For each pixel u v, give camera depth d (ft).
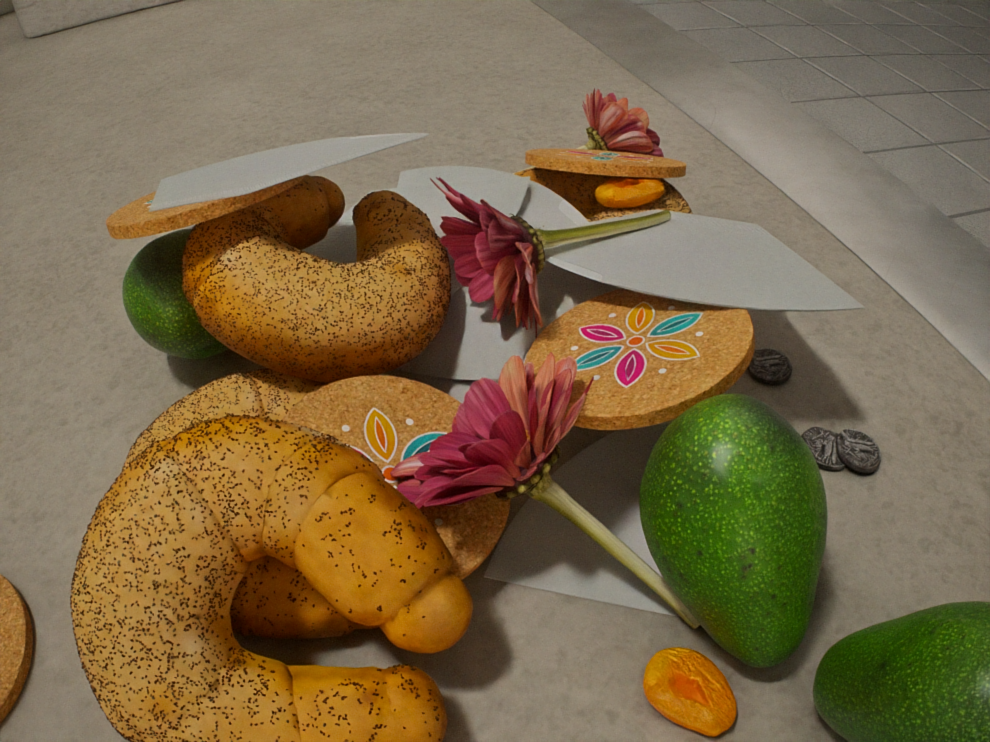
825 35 2.591
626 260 1.120
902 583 0.938
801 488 0.761
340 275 1.007
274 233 1.070
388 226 1.170
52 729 0.784
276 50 2.410
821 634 0.891
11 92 2.346
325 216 1.185
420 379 1.173
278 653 0.883
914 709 0.627
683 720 0.792
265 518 0.734
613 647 0.891
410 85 2.129
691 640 0.895
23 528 1.003
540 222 1.291
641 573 0.894
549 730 0.815
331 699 0.717
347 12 2.701
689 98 2.027
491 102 2.029
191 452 0.741
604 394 0.928
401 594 0.737
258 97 2.106
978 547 0.971
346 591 0.734
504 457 0.833
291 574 0.844
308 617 0.838
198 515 0.713
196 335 1.138
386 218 1.185
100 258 1.512
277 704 0.700
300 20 2.654
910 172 1.788
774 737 0.796
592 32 2.435
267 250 0.995
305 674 0.746
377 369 1.042
